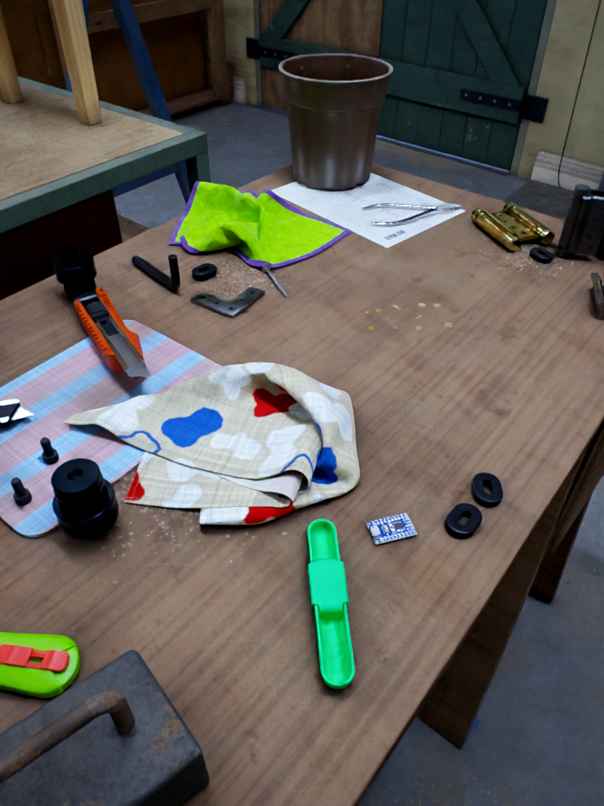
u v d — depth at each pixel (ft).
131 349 1.967
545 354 2.130
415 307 2.338
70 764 1.020
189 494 1.645
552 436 1.835
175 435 1.791
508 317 2.294
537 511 1.628
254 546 1.542
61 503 1.523
